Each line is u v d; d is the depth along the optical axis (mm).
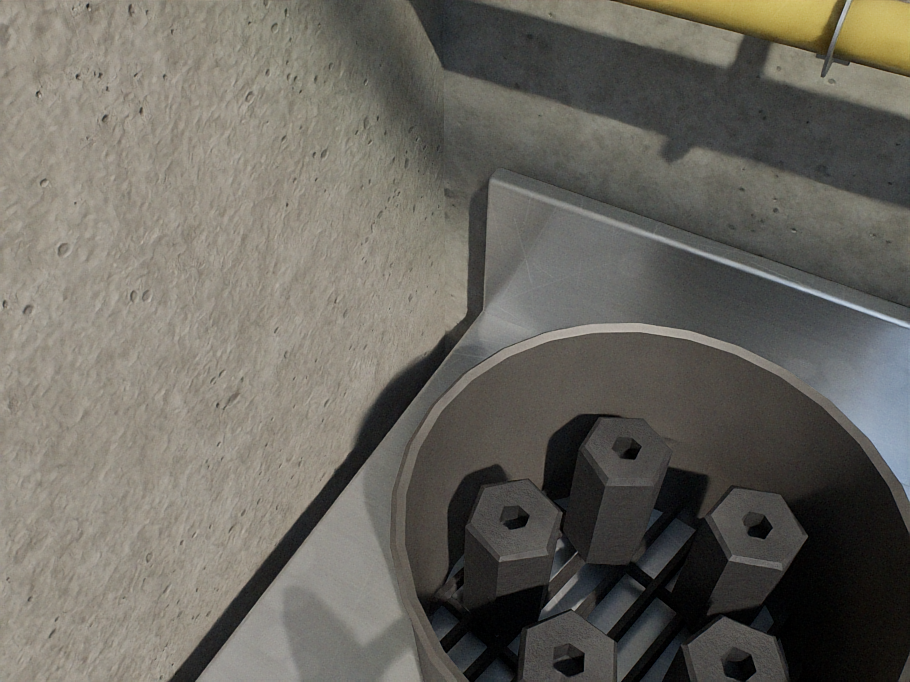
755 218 401
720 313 416
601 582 374
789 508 319
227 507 411
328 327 433
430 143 457
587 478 341
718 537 311
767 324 405
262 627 374
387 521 411
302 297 399
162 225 296
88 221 265
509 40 406
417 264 503
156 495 354
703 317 423
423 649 274
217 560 422
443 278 547
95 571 336
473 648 368
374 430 541
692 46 361
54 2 226
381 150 413
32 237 248
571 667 287
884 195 360
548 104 419
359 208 415
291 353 410
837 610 323
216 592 434
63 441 292
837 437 312
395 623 376
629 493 331
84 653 350
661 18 360
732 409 350
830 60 284
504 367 334
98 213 268
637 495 332
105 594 348
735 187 395
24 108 230
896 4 270
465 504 373
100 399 301
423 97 431
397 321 508
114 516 334
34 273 254
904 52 268
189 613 417
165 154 284
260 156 330
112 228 275
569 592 386
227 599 447
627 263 426
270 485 442
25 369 265
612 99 399
